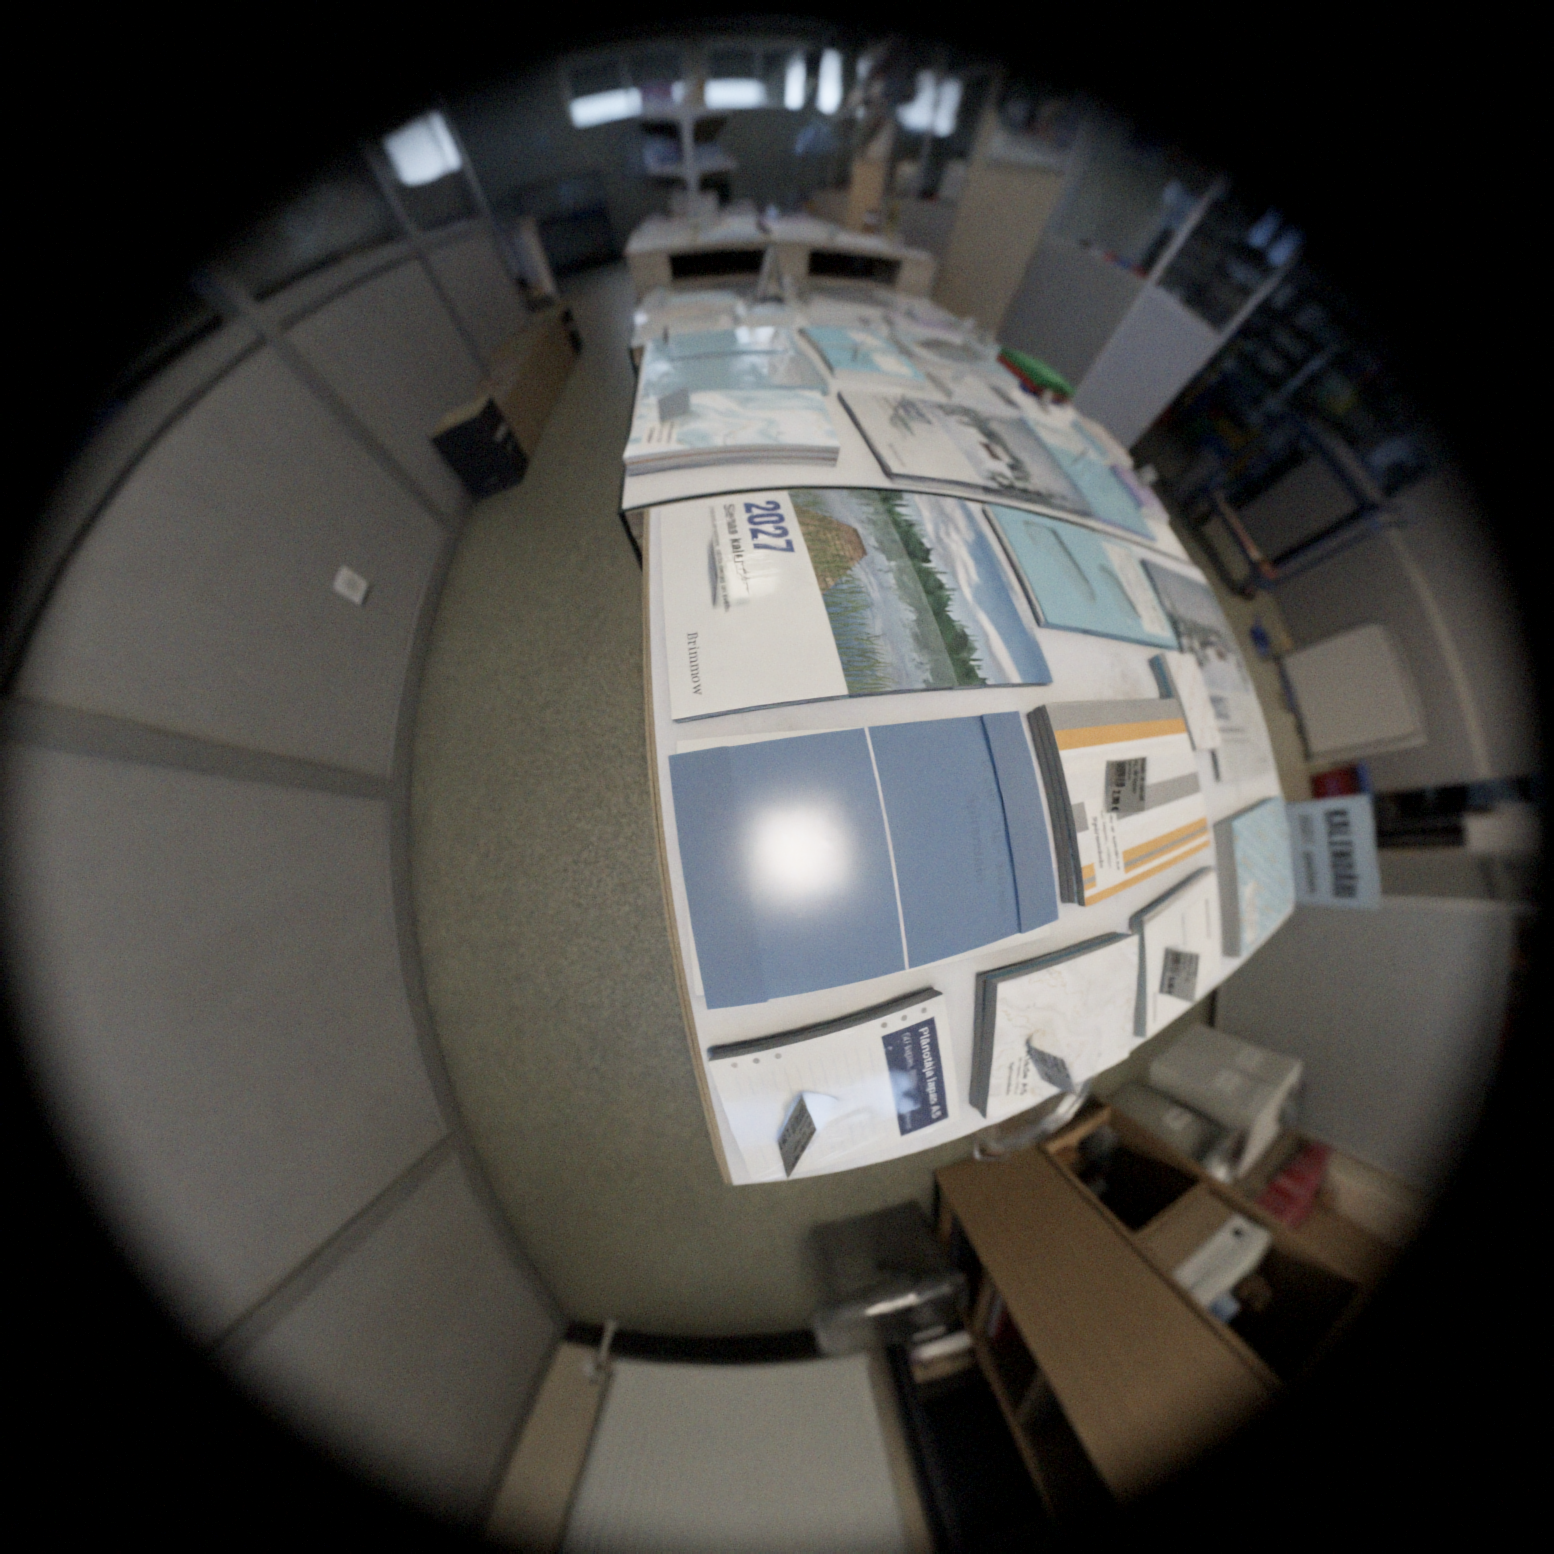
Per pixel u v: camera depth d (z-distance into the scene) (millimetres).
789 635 271
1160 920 232
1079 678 285
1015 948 249
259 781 307
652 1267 527
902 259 388
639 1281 513
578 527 814
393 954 573
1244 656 826
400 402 416
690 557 283
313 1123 244
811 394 313
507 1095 604
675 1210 567
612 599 773
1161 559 327
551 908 673
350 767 525
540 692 738
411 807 699
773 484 314
